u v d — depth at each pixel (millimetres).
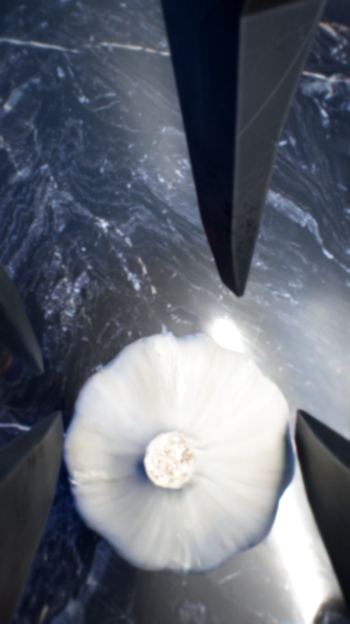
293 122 403
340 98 416
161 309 331
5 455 98
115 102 403
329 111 409
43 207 359
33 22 436
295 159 387
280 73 83
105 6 448
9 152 378
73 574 266
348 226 364
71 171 373
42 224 353
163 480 90
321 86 420
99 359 315
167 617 260
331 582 270
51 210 358
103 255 346
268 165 93
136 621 259
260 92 84
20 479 95
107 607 261
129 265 343
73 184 368
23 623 256
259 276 344
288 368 318
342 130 402
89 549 272
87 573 267
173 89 411
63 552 271
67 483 285
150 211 362
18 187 365
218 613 262
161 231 355
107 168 376
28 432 109
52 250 345
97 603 262
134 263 344
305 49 83
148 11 448
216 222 106
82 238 350
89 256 345
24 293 331
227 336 325
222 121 91
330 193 376
